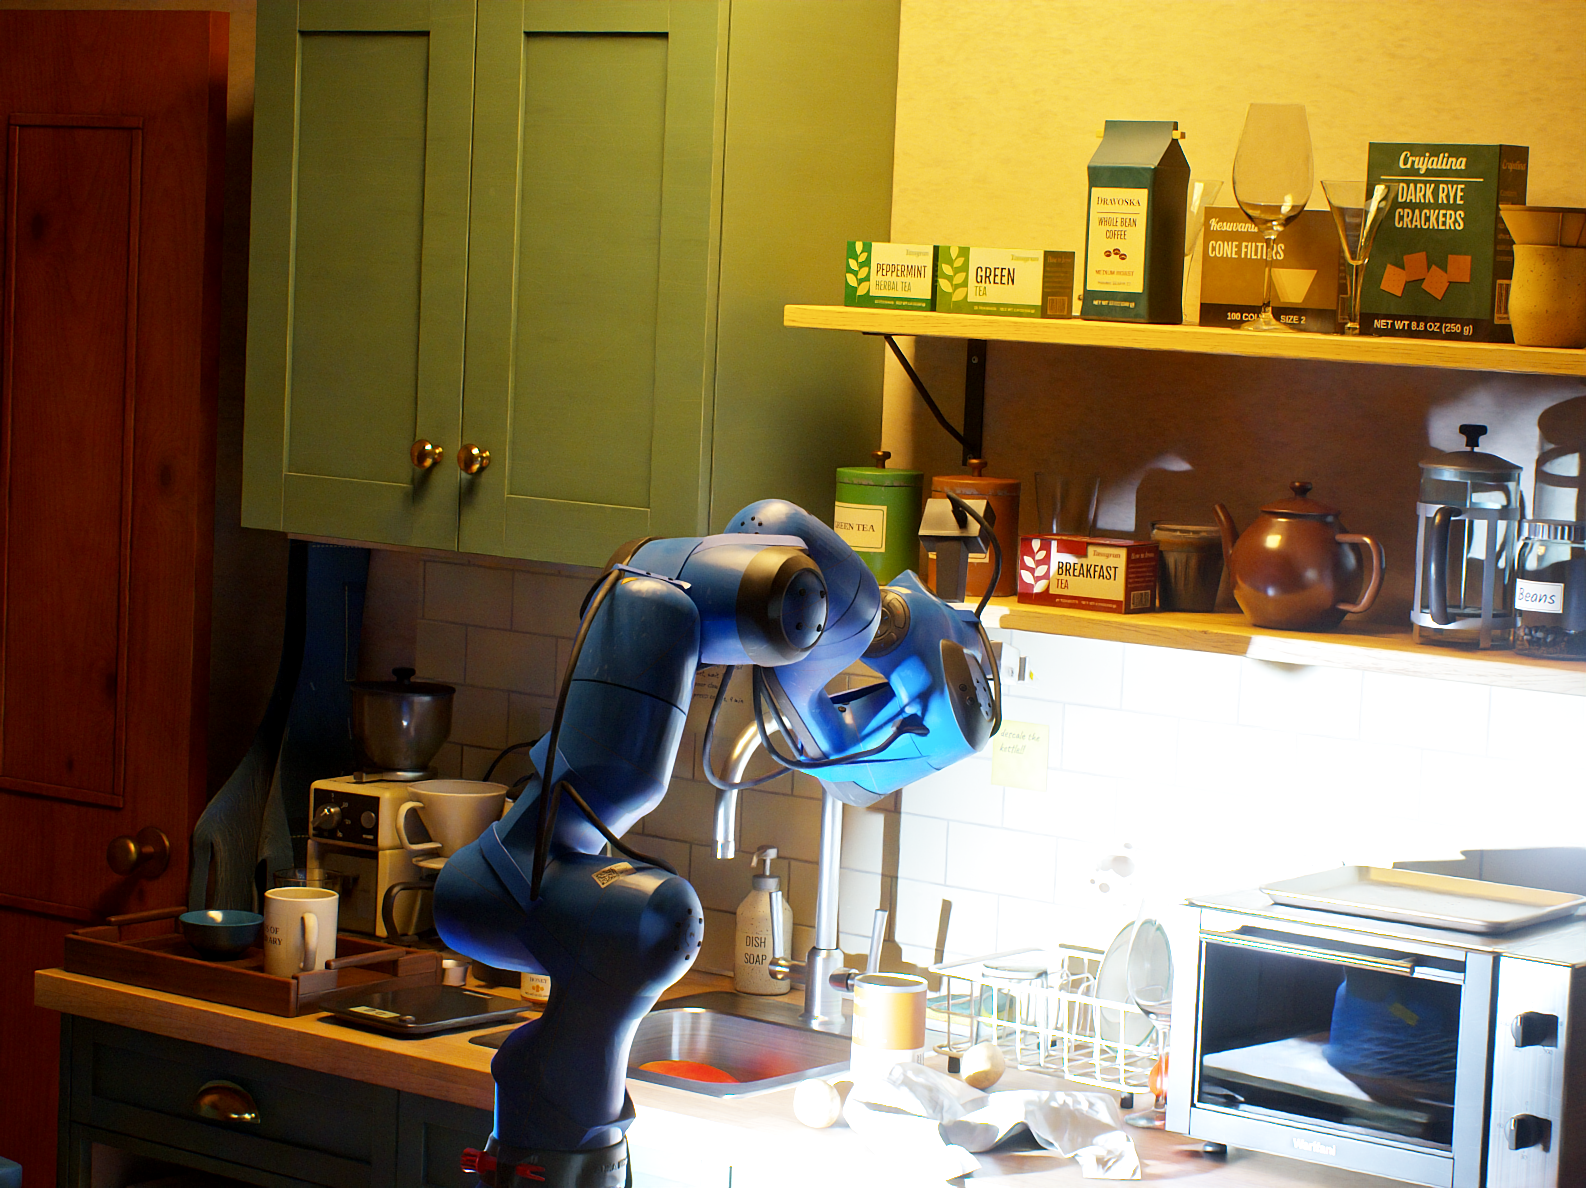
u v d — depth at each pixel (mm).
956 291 4225
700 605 3489
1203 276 4107
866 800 3867
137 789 5138
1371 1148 3745
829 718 3804
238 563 5214
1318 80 4172
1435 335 3952
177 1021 4415
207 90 5006
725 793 4277
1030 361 4416
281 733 5076
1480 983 3665
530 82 4438
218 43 5012
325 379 4659
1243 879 4262
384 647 5056
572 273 4412
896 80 4508
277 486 4705
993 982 4162
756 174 4328
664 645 3420
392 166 4576
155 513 5095
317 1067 4281
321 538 4734
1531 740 4041
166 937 4680
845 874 4598
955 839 4497
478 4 4471
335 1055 4263
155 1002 4436
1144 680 4329
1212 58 4251
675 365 4316
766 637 3465
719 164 4279
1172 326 4065
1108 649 4357
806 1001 4449
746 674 4675
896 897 4553
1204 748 4285
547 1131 3368
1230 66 4238
